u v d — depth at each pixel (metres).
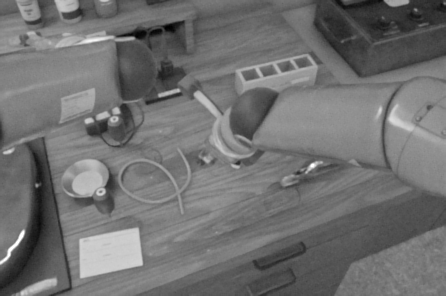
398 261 1.688
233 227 0.779
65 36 0.527
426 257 1.699
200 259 0.739
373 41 1.013
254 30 1.171
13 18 0.983
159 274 0.722
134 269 0.728
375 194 0.824
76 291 0.704
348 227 0.975
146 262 0.736
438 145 0.265
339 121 0.336
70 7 0.939
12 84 0.312
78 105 0.369
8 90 0.307
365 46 1.035
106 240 0.761
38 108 0.329
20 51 0.913
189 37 1.066
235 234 0.770
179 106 0.982
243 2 1.225
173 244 0.758
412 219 1.491
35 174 0.810
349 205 0.809
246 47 1.123
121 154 0.891
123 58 0.441
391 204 0.846
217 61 1.086
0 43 0.923
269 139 0.420
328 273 1.175
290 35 1.156
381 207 0.837
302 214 0.796
